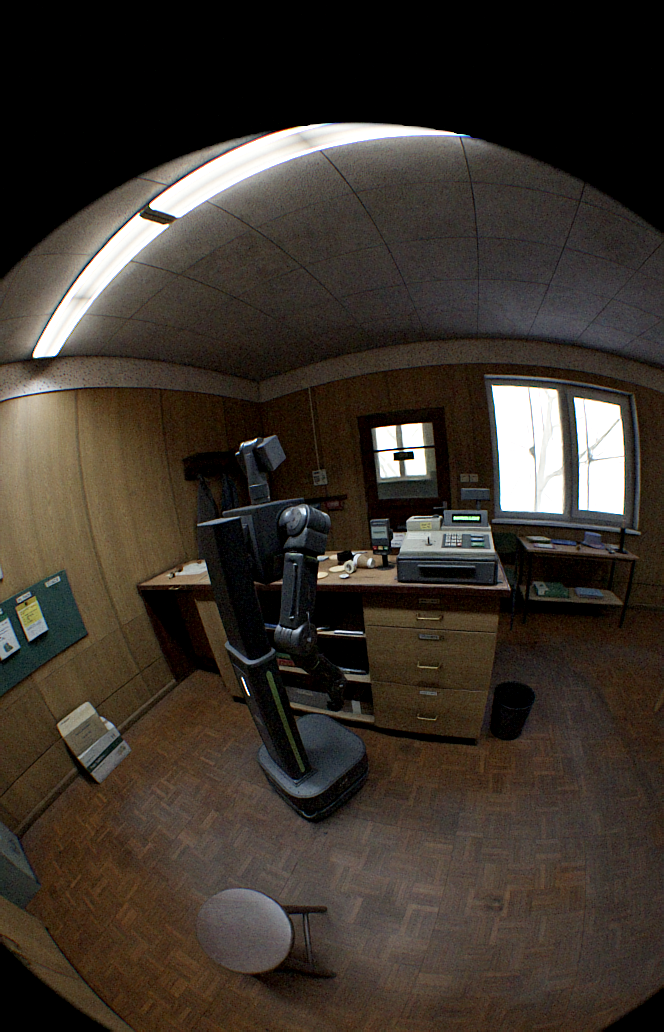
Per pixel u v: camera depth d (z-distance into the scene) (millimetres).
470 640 1206
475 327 1722
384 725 1591
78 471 1263
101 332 800
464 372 2179
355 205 406
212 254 593
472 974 417
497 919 615
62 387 889
